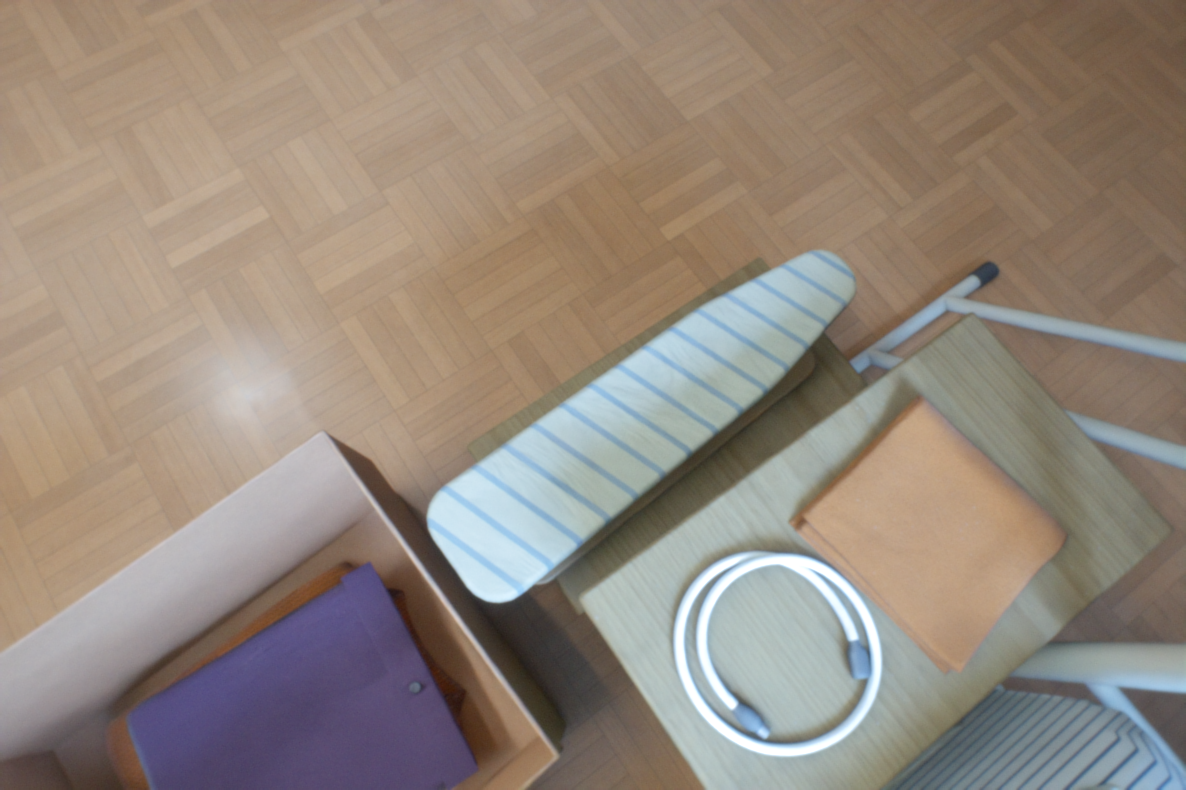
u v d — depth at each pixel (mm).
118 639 709
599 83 1157
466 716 854
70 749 827
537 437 631
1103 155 1151
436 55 1162
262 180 1077
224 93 1123
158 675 855
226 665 794
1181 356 772
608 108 1142
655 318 1031
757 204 1097
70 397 961
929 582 508
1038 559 514
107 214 1049
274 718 784
